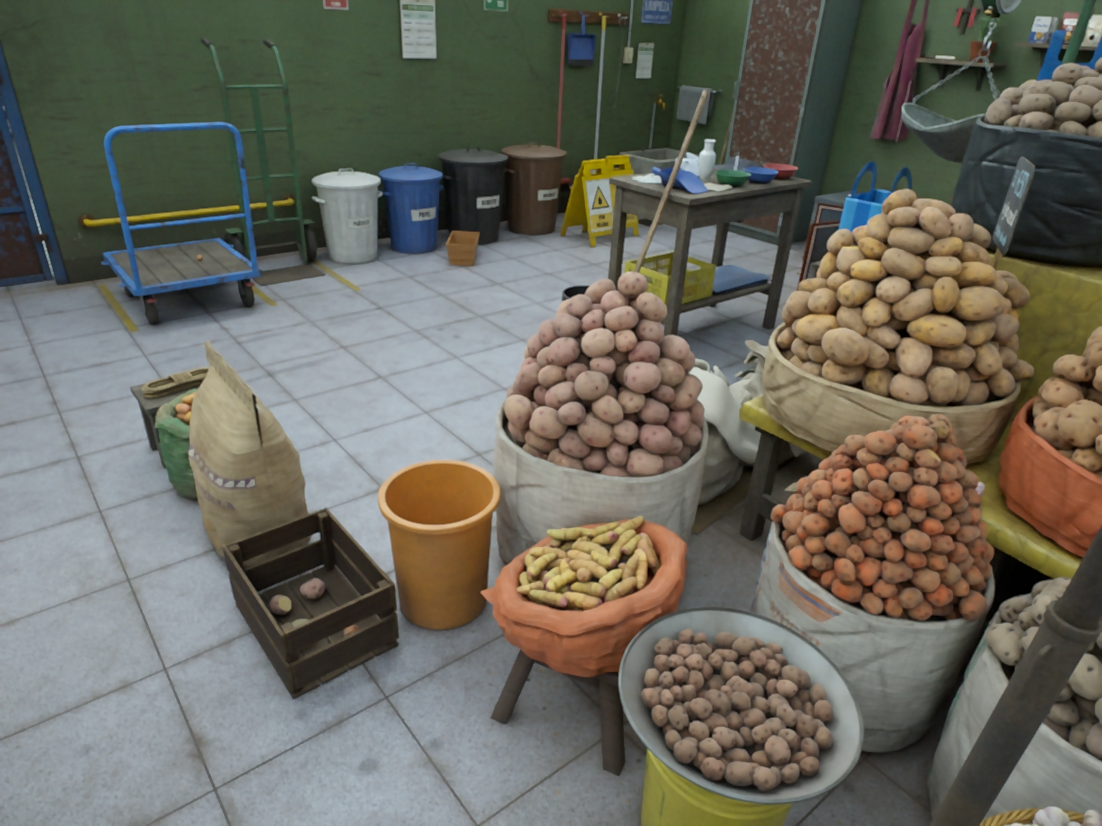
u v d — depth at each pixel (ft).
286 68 14.472
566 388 5.827
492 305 13.659
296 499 6.867
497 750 5.404
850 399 5.902
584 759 5.371
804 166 17.622
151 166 13.702
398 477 6.394
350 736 5.452
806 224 18.691
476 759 5.331
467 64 16.832
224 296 13.438
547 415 5.822
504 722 5.597
